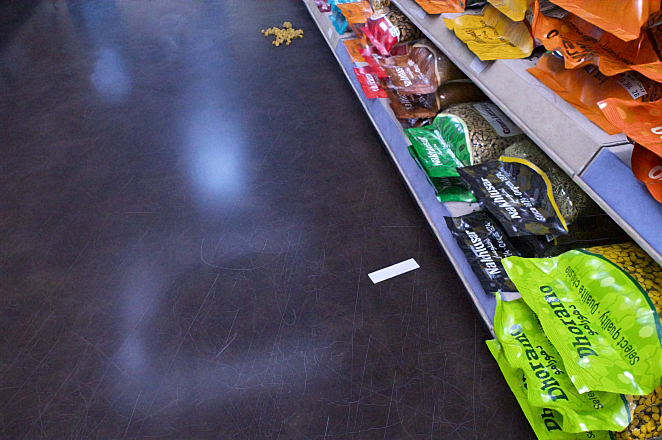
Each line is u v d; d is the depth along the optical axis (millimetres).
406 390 692
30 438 669
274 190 1066
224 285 863
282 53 1642
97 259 931
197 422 673
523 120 568
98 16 2050
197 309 825
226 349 761
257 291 848
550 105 537
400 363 726
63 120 1365
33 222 1027
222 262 906
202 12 2015
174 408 691
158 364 747
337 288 843
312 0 1587
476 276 660
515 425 646
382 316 793
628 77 494
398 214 982
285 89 1436
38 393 721
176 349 766
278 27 1833
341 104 1347
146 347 772
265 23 1873
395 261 884
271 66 1566
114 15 2048
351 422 661
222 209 1025
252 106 1366
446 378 703
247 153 1184
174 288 864
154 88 1489
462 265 689
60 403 706
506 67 613
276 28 1800
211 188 1084
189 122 1317
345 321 789
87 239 976
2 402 713
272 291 846
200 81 1509
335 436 648
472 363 719
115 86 1516
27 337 800
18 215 1048
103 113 1383
